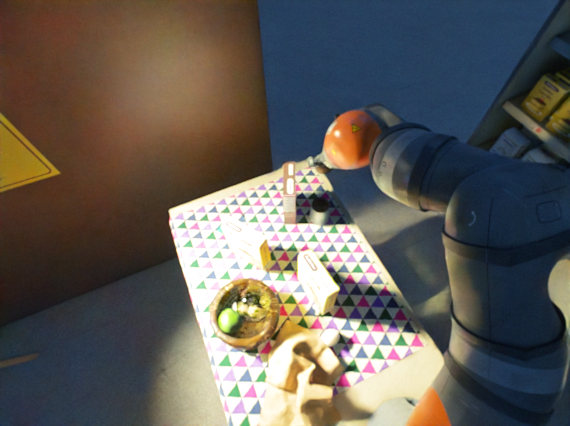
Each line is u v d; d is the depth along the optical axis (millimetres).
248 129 1371
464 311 445
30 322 1755
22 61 857
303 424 844
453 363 478
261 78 1200
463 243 398
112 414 1527
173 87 1083
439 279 1837
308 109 2589
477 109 2551
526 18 3194
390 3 3401
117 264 1738
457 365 471
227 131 1331
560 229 368
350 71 2831
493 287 391
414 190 539
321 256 1102
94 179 1242
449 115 2523
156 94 1077
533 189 366
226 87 1167
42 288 1631
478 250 384
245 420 858
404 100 2623
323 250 1114
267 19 3288
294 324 969
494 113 1895
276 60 2932
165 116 1156
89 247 1536
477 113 2528
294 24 3232
